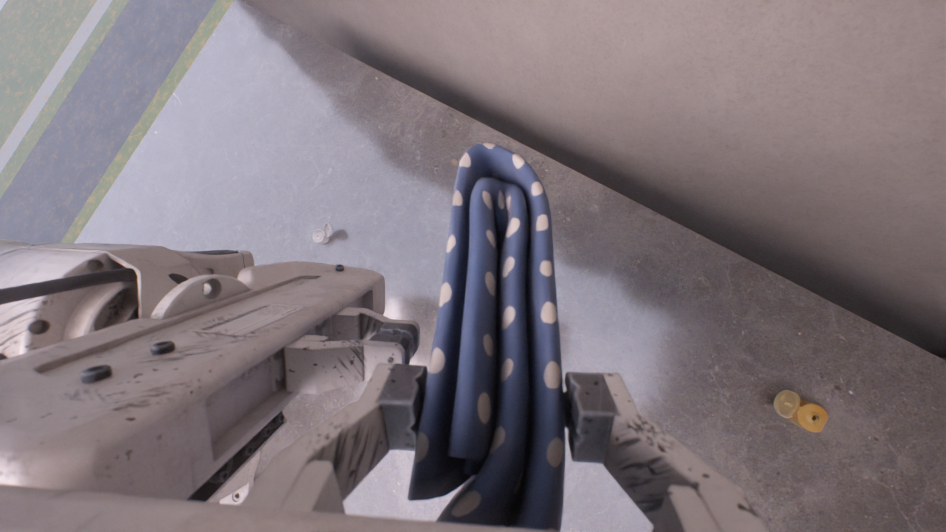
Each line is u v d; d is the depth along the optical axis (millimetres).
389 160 567
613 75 573
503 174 141
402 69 1031
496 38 657
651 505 71
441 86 984
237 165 632
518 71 712
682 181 734
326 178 587
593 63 574
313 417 529
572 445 85
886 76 357
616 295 464
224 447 108
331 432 73
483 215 114
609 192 485
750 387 417
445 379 89
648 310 453
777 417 407
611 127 705
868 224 550
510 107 868
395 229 546
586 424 79
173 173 662
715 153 602
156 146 682
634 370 446
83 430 73
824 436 395
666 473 66
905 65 340
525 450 89
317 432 73
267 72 649
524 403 90
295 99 626
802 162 515
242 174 627
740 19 387
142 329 129
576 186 496
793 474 396
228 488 494
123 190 683
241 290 183
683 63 478
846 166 478
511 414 86
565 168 504
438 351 91
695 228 890
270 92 641
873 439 385
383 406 82
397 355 144
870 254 609
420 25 764
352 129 591
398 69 1047
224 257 219
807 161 508
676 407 430
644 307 454
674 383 434
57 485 68
